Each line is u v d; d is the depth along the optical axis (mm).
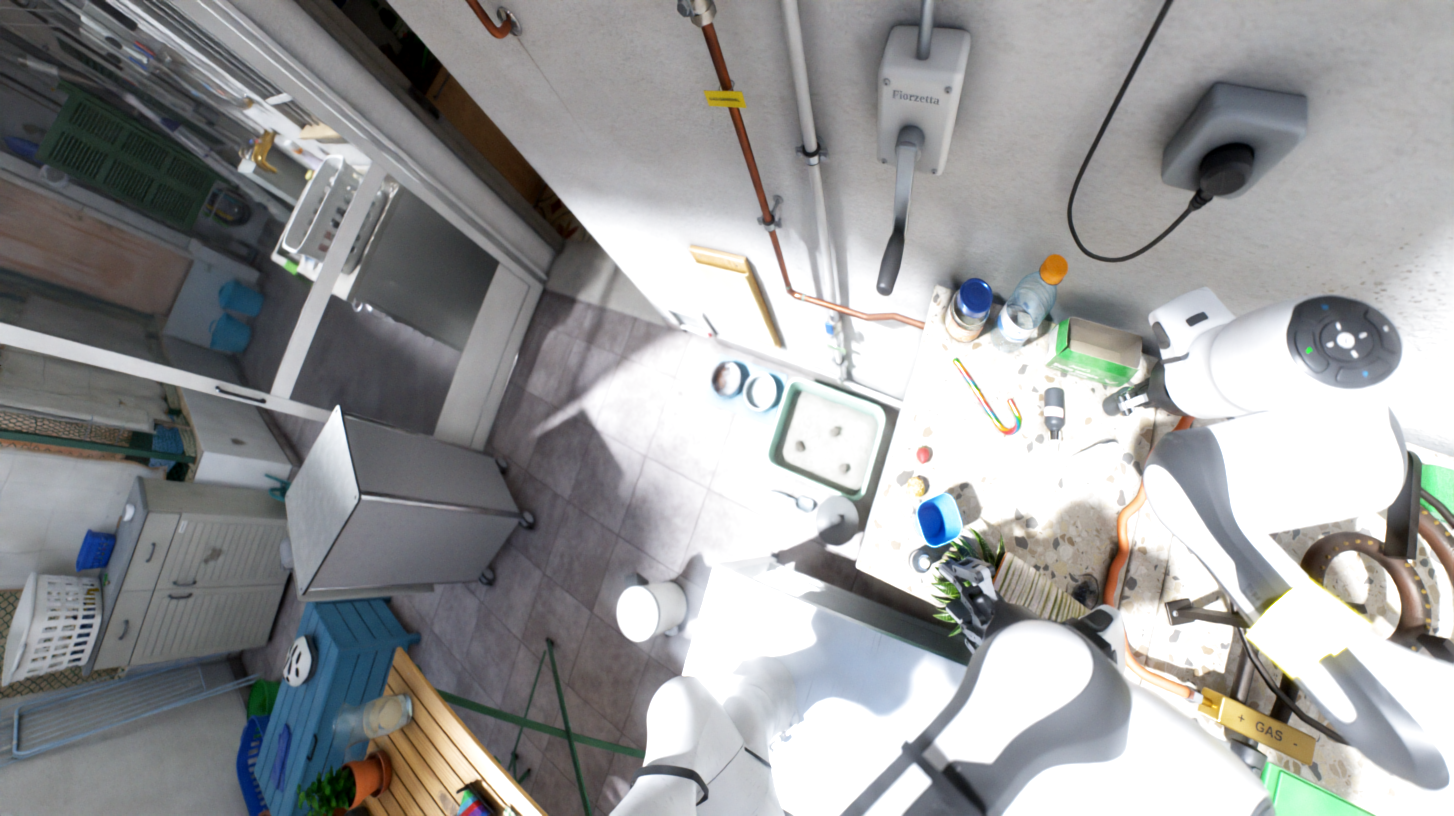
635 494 1795
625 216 1105
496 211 1888
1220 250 397
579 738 1294
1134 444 570
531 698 1649
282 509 2602
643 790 416
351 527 1189
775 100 555
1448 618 380
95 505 1904
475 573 1839
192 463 2297
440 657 1974
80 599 1727
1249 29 242
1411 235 277
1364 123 243
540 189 2515
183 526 2009
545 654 1678
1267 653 238
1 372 1860
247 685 2562
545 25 576
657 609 1372
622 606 1403
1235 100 271
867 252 788
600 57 602
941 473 669
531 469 2021
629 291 2052
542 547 1898
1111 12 283
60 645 1734
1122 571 540
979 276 680
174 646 2060
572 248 2274
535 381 2142
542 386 2116
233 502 2344
